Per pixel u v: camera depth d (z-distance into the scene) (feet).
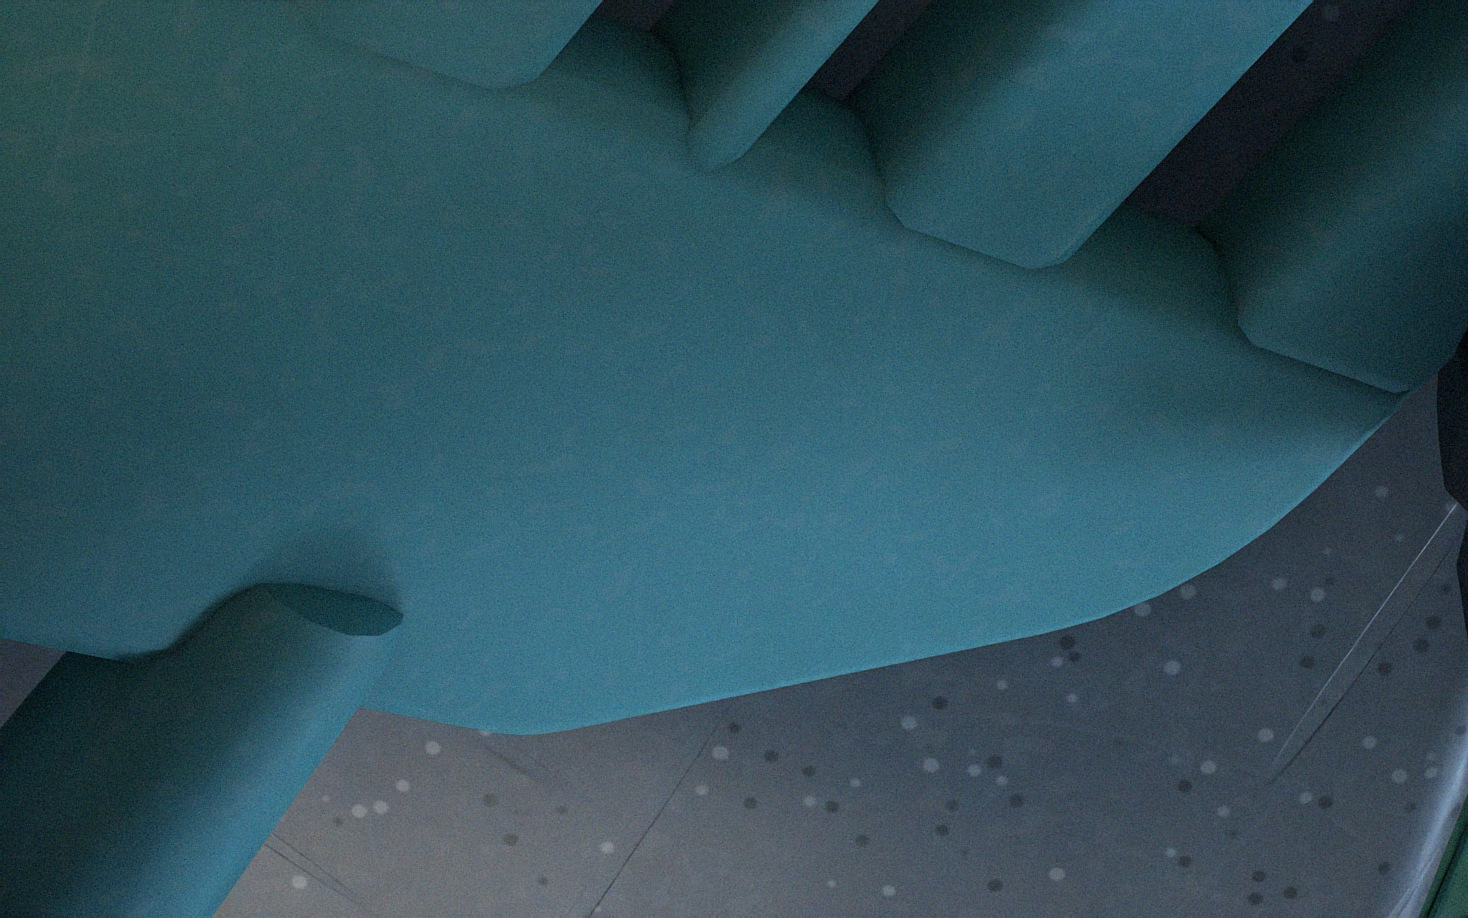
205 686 0.498
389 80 0.430
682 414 0.498
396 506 0.491
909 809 0.627
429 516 0.495
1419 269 0.531
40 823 0.513
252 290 0.450
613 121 0.451
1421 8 0.510
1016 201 0.488
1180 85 0.481
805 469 0.517
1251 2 0.473
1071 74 0.472
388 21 0.423
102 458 0.463
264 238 0.443
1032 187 0.487
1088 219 0.496
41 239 0.430
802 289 0.486
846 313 0.493
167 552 0.482
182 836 0.511
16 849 0.515
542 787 0.628
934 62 0.474
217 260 0.443
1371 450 0.594
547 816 0.630
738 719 0.620
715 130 0.458
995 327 0.507
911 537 0.538
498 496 0.497
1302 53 0.564
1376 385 0.552
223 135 0.428
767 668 0.551
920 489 0.530
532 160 0.449
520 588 0.515
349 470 0.482
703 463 0.508
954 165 0.478
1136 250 0.514
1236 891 0.632
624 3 0.565
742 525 0.522
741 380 0.496
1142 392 0.531
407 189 0.446
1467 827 3.570
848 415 0.511
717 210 0.468
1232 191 0.531
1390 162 0.513
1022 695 0.616
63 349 0.446
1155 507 0.555
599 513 0.508
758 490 0.517
